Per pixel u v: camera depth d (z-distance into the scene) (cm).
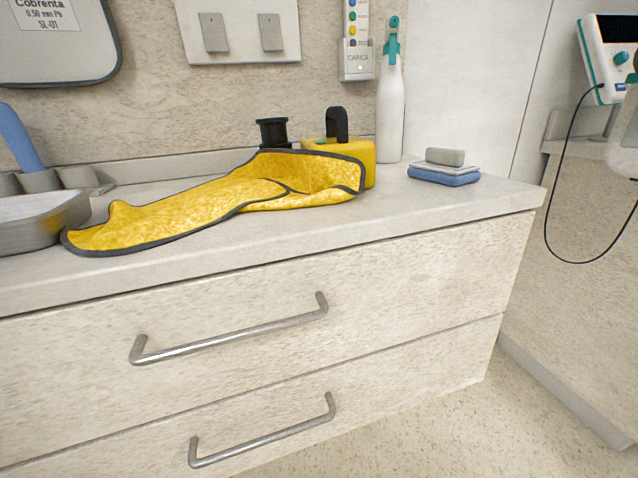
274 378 37.0
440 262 37.1
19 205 36.0
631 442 82.8
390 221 31.7
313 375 39.2
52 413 29.1
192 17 46.8
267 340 33.8
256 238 28.5
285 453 45.4
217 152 57.7
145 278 26.0
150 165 55.0
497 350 119.1
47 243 29.1
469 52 66.6
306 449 89.3
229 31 49.0
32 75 43.6
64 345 26.4
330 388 41.6
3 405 27.1
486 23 64.9
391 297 37.1
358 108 62.9
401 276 36.0
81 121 49.3
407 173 47.1
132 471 36.5
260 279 29.8
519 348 110.9
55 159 50.4
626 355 75.0
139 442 34.6
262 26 49.8
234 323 31.2
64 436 30.9
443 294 40.2
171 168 56.3
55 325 25.3
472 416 95.3
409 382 47.5
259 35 50.6
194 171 57.9
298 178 44.9
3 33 40.3
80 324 26.0
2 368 25.6
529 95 77.2
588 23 67.0
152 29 46.9
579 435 88.0
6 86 43.0
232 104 55.1
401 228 32.6
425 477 80.8
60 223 30.3
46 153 49.7
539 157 87.9
